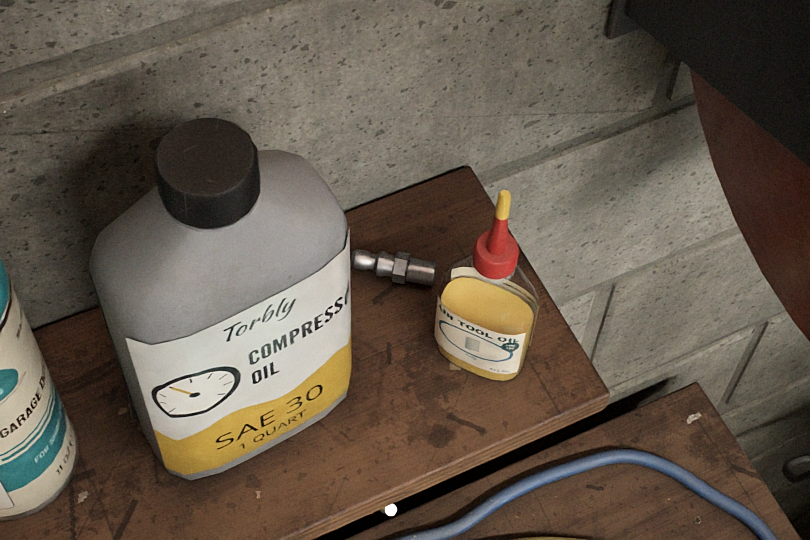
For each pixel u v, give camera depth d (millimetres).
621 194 880
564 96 751
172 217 513
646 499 1124
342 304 594
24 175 598
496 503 1105
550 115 760
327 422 670
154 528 638
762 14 581
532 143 776
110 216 650
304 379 621
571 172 825
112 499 645
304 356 603
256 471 655
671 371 1202
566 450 1145
